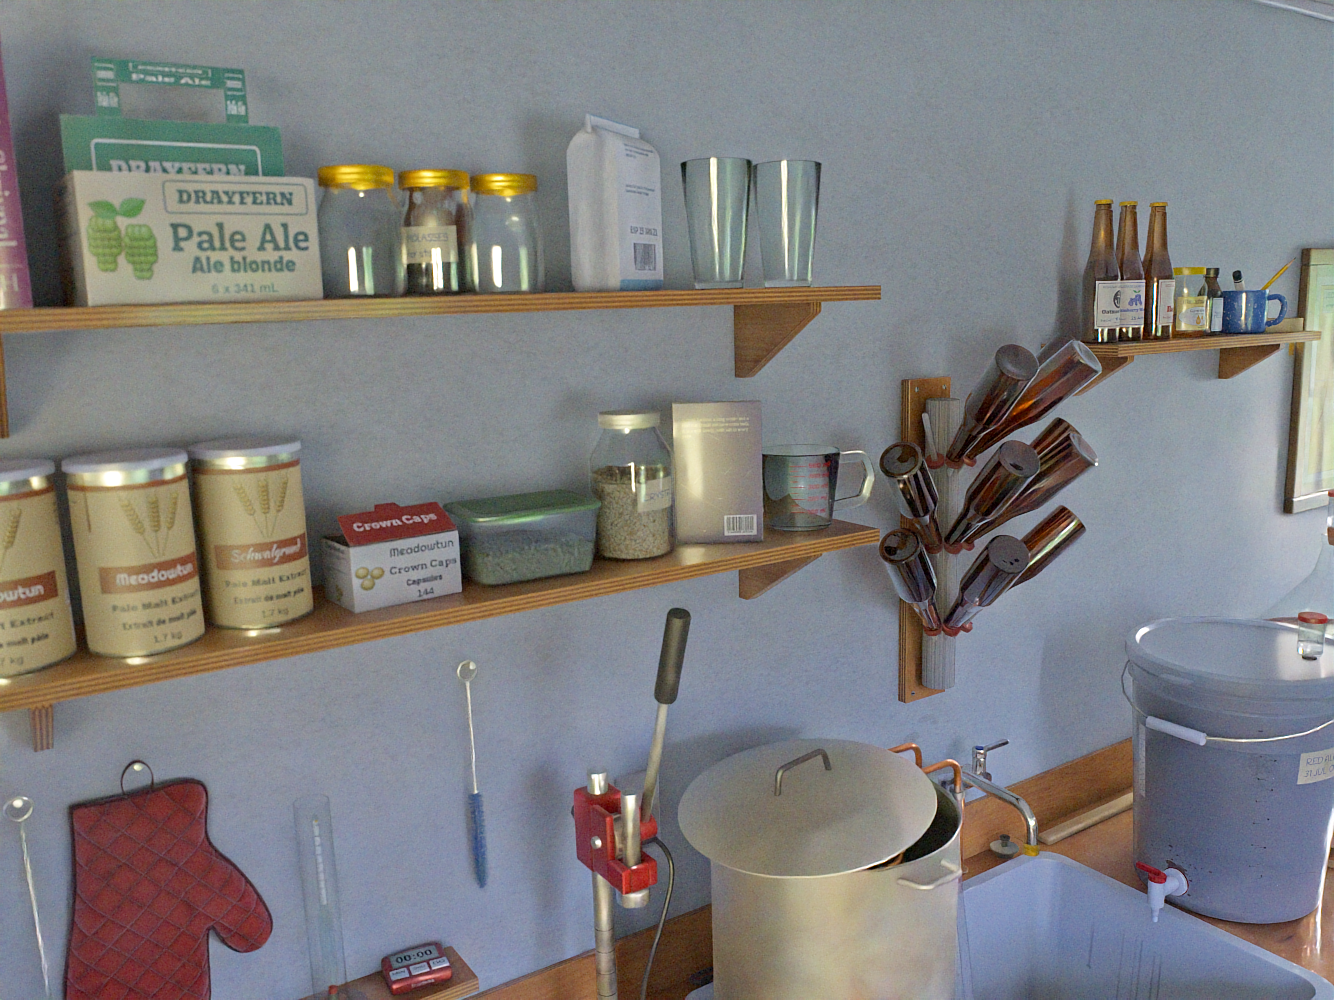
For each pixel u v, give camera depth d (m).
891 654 1.745
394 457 1.251
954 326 1.720
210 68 1.000
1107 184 1.878
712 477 1.353
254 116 1.118
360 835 1.292
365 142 1.184
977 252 1.725
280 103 1.130
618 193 1.190
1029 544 1.896
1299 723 1.590
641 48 1.351
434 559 1.150
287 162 1.143
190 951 1.169
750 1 1.429
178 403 1.117
